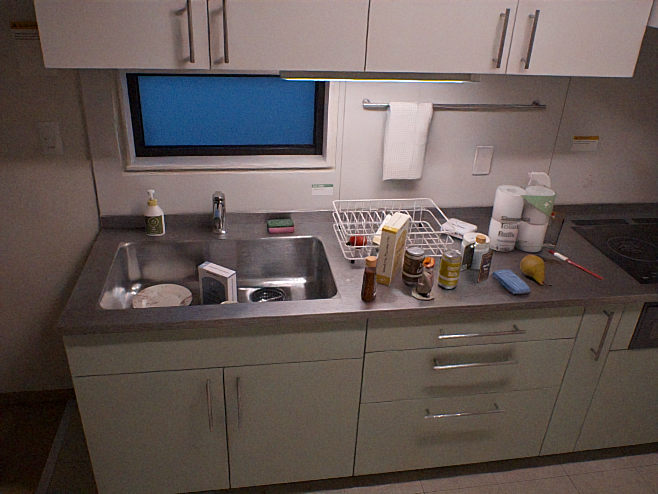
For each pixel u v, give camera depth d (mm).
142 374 1674
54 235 2087
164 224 2117
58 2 1426
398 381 1852
